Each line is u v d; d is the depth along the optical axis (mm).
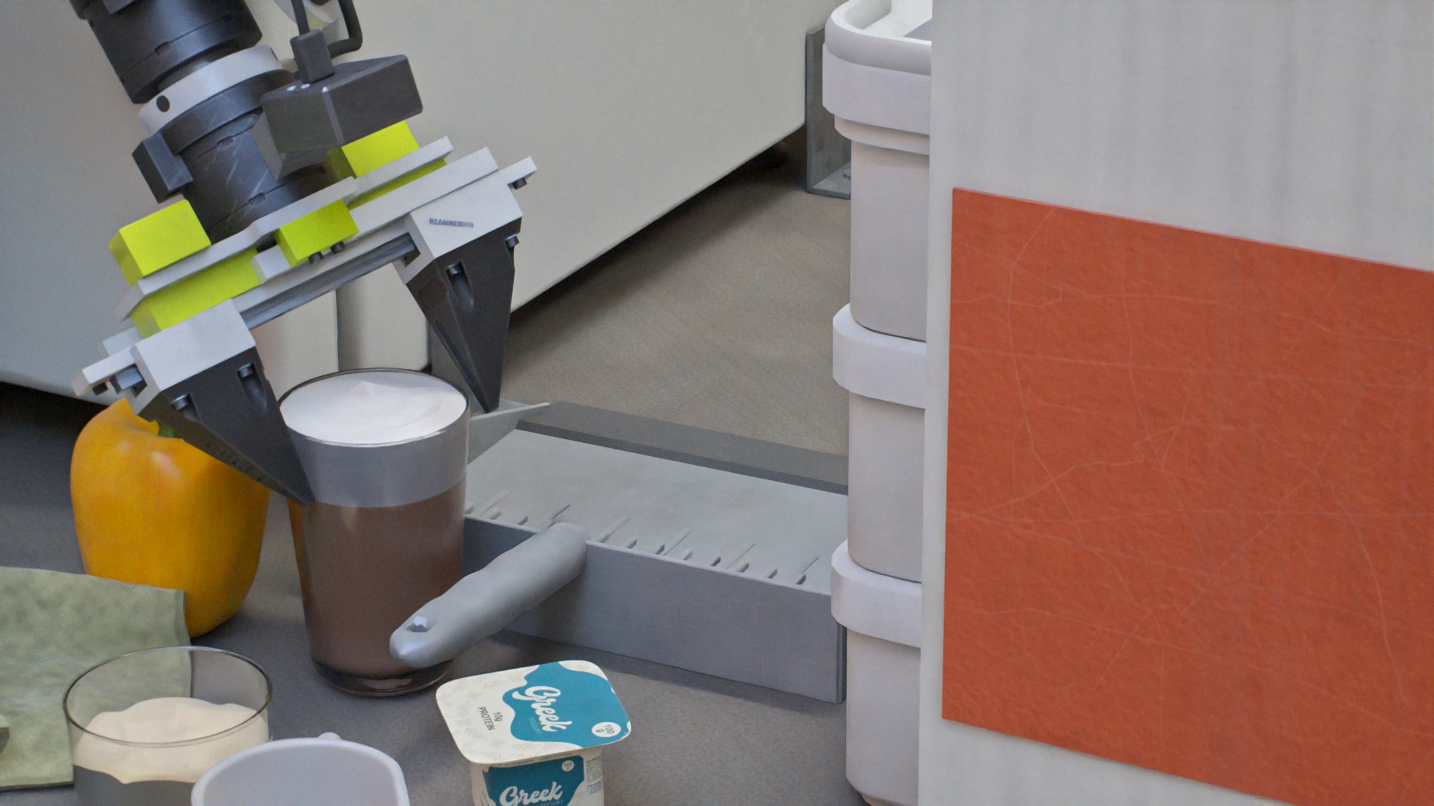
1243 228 600
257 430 1413
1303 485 610
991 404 633
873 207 1292
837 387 1759
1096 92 604
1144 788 648
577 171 1776
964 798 668
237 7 1435
